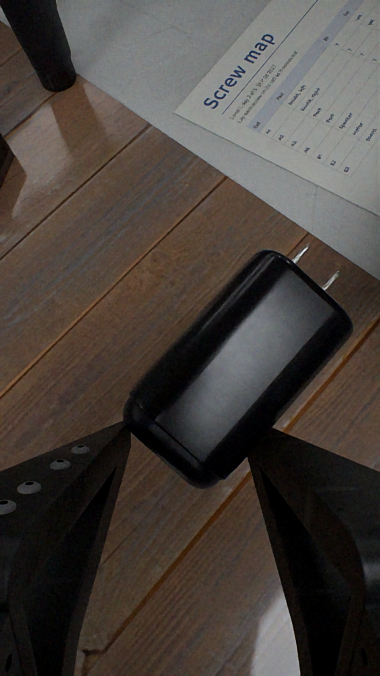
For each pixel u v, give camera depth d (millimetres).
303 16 337
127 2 356
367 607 66
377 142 296
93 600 218
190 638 210
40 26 279
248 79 321
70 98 324
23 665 71
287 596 104
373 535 69
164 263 276
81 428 246
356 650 69
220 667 206
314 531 85
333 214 281
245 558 220
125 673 207
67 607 95
